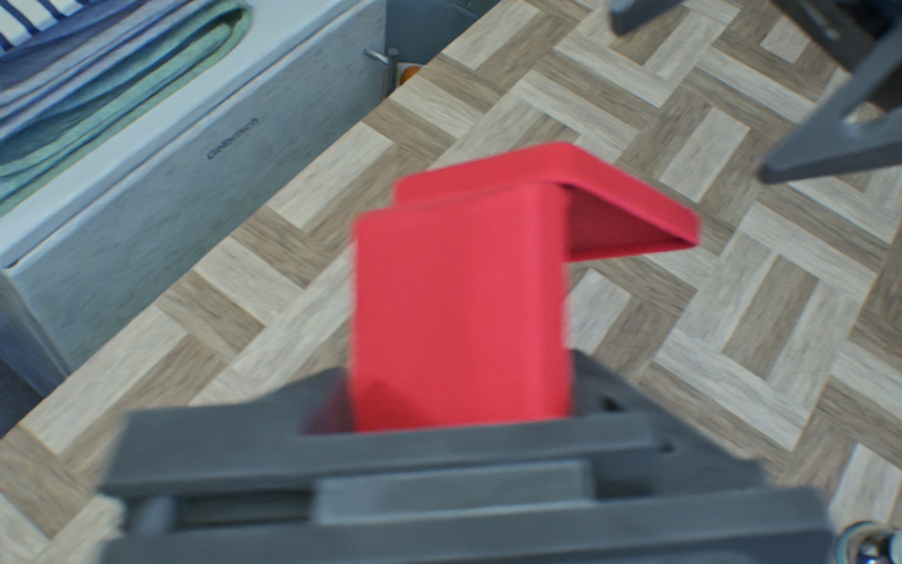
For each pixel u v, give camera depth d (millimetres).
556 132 674
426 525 109
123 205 698
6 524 458
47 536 457
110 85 651
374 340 182
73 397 505
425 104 676
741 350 576
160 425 128
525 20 750
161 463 122
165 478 119
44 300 678
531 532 106
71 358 762
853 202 667
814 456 535
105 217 686
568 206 205
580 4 772
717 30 773
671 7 209
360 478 119
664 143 681
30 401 1404
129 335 533
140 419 130
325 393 156
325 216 603
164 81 693
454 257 168
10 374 1428
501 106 684
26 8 545
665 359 565
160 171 716
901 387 572
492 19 746
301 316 555
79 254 684
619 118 691
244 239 584
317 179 621
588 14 765
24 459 480
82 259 691
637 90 713
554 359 165
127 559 107
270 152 859
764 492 108
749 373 566
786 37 780
